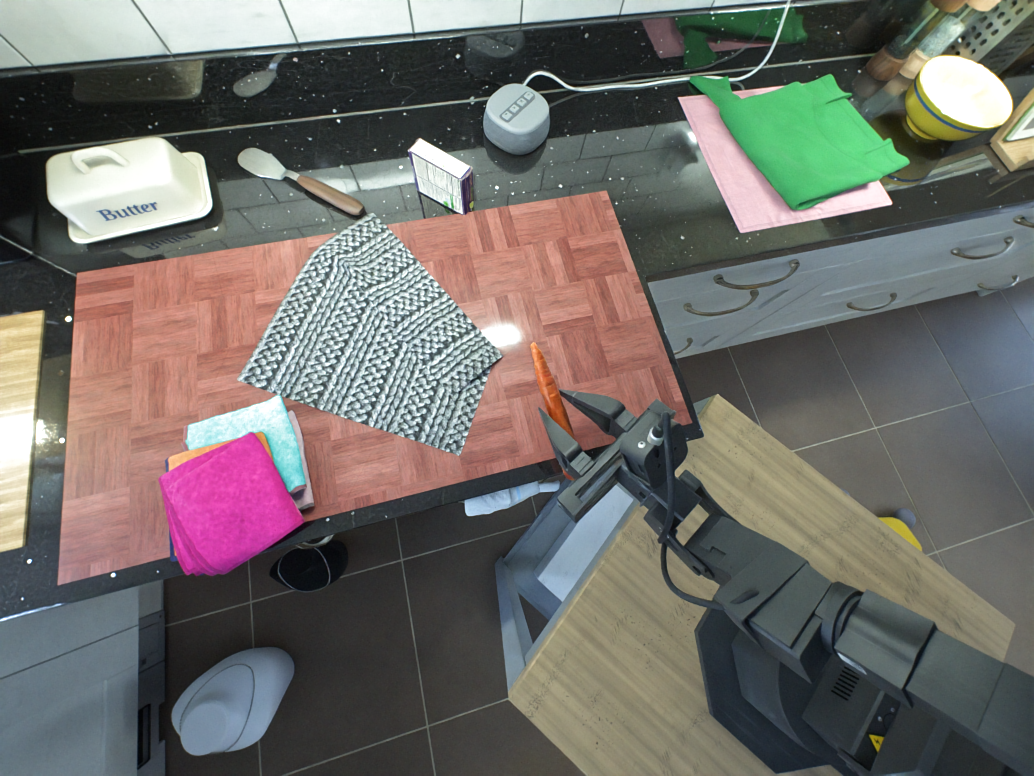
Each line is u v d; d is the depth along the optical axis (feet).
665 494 1.166
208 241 1.793
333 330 1.712
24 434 1.494
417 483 1.561
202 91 1.799
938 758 1.001
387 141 2.036
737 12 2.064
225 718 2.962
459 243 1.892
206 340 1.659
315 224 1.862
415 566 4.140
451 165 1.734
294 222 1.857
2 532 1.396
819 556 1.729
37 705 2.582
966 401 5.226
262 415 1.552
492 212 1.958
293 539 1.471
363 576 4.076
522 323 1.797
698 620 1.616
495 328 1.779
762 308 3.372
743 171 2.165
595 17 1.952
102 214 1.662
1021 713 0.646
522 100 1.987
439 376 1.683
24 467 1.461
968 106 2.340
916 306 5.604
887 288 3.815
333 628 3.923
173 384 1.597
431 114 2.111
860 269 3.001
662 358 1.802
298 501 1.489
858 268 2.964
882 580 1.720
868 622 0.823
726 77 2.331
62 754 2.680
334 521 1.499
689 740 1.494
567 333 1.800
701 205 2.077
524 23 1.898
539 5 1.836
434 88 2.049
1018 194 2.284
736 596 0.966
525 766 3.724
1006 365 5.438
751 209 2.093
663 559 1.187
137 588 3.456
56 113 1.740
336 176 1.949
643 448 0.992
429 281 1.816
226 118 1.935
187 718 2.944
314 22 1.687
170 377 1.604
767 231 2.062
